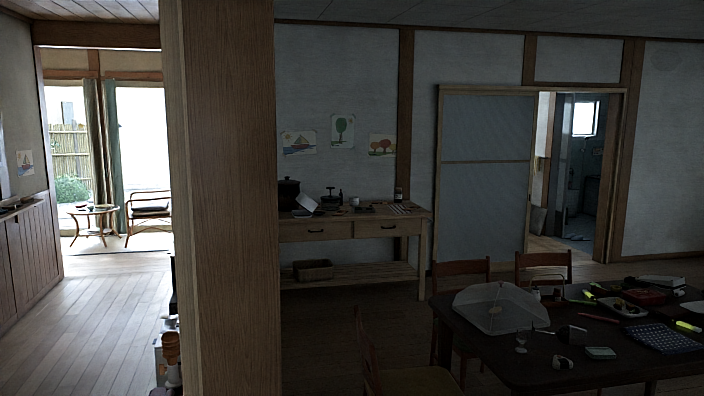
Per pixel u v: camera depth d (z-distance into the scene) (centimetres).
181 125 84.0
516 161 505.3
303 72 443.2
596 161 824.9
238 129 83.0
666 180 557.9
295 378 314.7
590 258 576.8
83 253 579.6
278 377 93.0
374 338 370.6
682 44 529.6
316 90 448.8
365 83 458.0
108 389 300.8
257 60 81.6
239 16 79.7
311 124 453.5
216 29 79.3
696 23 436.2
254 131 83.6
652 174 551.9
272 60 82.2
